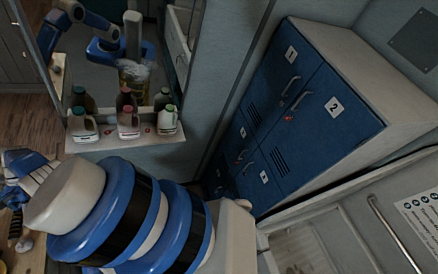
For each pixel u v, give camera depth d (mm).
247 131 1230
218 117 1344
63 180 134
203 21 799
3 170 697
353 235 1406
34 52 692
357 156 769
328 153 753
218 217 247
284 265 1458
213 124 1390
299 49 828
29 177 481
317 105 776
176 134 1158
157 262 162
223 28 851
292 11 895
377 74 794
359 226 1408
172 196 195
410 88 816
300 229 1667
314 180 870
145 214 153
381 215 1278
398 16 902
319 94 764
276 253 1491
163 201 185
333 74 707
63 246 134
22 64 1976
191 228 182
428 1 812
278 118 976
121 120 934
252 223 282
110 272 567
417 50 854
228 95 1201
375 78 761
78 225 139
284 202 1092
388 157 985
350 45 909
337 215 1501
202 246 192
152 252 170
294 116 884
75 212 132
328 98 732
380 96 676
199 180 2137
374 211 1251
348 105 670
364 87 679
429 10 812
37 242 841
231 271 209
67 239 136
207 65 976
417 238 1126
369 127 619
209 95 1147
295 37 840
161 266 164
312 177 828
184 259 177
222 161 1588
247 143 1242
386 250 1270
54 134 2026
